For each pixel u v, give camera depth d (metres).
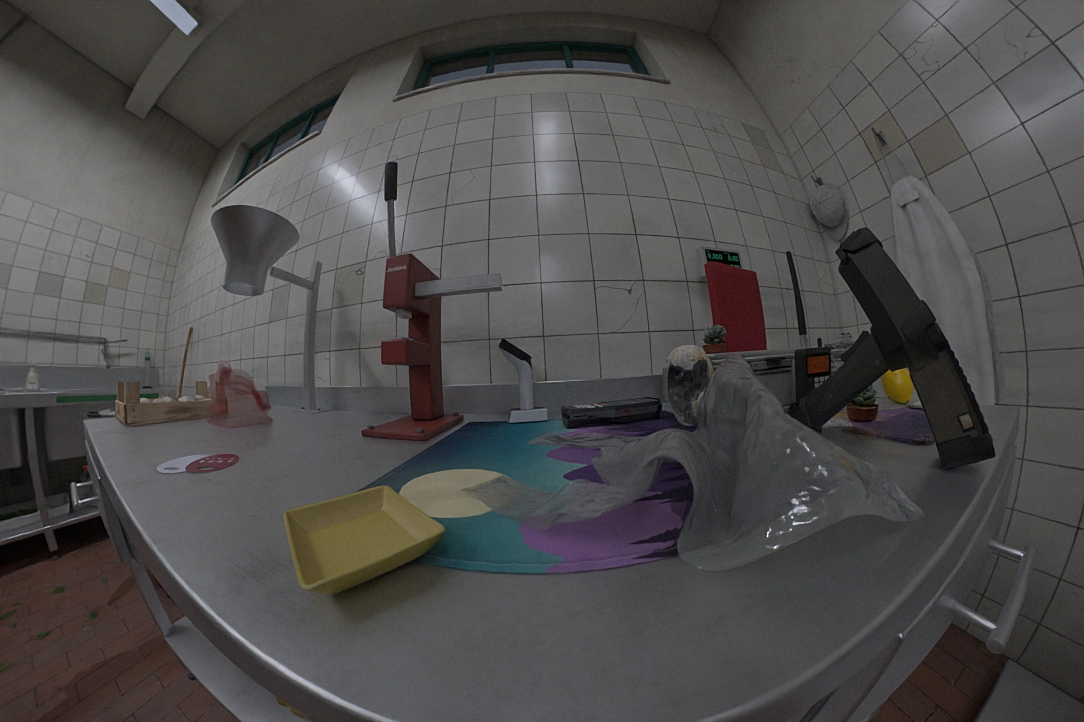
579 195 0.758
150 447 0.115
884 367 0.116
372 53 0.901
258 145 1.031
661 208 0.749
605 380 0.704
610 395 0.702
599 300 0.736
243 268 0.366
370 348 0.747
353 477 0.226
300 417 0.535
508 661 0.057
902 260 0.345
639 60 0.945
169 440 0.158
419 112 0.818
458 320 0.744
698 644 0.052
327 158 0.818
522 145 0.778
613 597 0.090
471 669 0.052
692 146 0.765
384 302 0.448
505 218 0.759
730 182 0.751
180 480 0.096
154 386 0.708
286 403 0.729
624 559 0.116
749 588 0.069
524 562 0.122
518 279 0.746
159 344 0.771
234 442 0.242
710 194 0.749
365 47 0.866
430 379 0.544
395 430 0.427
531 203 0.760
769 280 0.724
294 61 0.706
